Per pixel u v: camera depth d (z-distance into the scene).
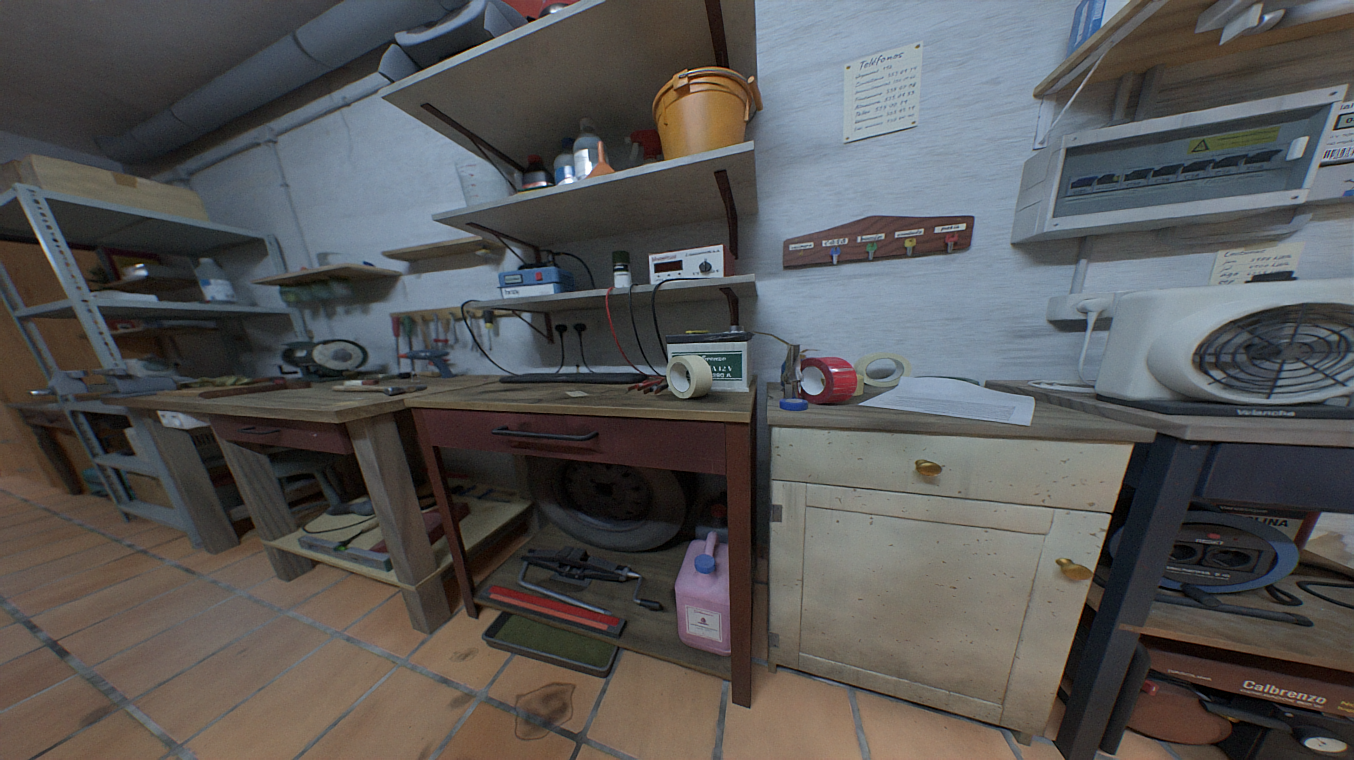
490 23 0.588
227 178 1.521
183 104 1.281
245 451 0.996
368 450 0.738
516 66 0.641
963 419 0.490
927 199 0.741
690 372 0.584
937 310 0.787
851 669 0.647
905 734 0.616
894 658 0.616
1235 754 0.539
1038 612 0.512
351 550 0.929
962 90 0.679
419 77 0.663
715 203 0.784
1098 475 0.445
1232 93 0.574
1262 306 0.392
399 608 0.963
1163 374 0.448
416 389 0.877
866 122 0.739
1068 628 0.505
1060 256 0.695
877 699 0.675
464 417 0.717
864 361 0.774
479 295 1.221
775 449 0.582
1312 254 0.590
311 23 0.994
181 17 1.029
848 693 0.690
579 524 1.085
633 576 0.905
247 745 0.642
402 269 1.313
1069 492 0.461
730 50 0.625
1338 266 0.584
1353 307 0.374
